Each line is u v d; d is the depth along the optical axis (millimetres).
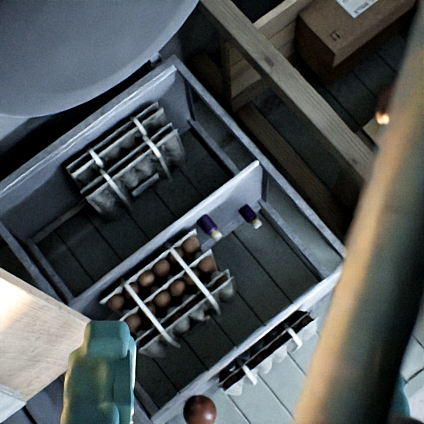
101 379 244
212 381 2030
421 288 66
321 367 69
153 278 1958
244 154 2398
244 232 2332
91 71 859
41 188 2070
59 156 1981
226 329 2258
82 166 2004
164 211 2362
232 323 2262
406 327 67
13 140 2070
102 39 817
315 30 1988
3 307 754
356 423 68
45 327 924
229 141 2411
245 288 2287
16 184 1957
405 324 67
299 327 1913
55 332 977
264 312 2265
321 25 1990
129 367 250
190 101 2226
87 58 829
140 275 1955
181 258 1964
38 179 2010
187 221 1939
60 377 2187
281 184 1918
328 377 68
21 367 1009
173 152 2098
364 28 1979
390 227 65
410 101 65
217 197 1943
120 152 2064
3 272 722
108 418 227
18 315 810
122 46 859
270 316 2261
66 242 2351
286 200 2352
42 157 1969
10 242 1914
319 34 1984
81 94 893
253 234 2329
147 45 897
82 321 1035
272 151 2305
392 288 66
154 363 2242
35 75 787
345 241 2123
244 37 1843
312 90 1798
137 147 2156
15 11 685
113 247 2340
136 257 1894
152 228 2349
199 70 2387
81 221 2366
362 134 1769
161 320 1891
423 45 65
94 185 2024
